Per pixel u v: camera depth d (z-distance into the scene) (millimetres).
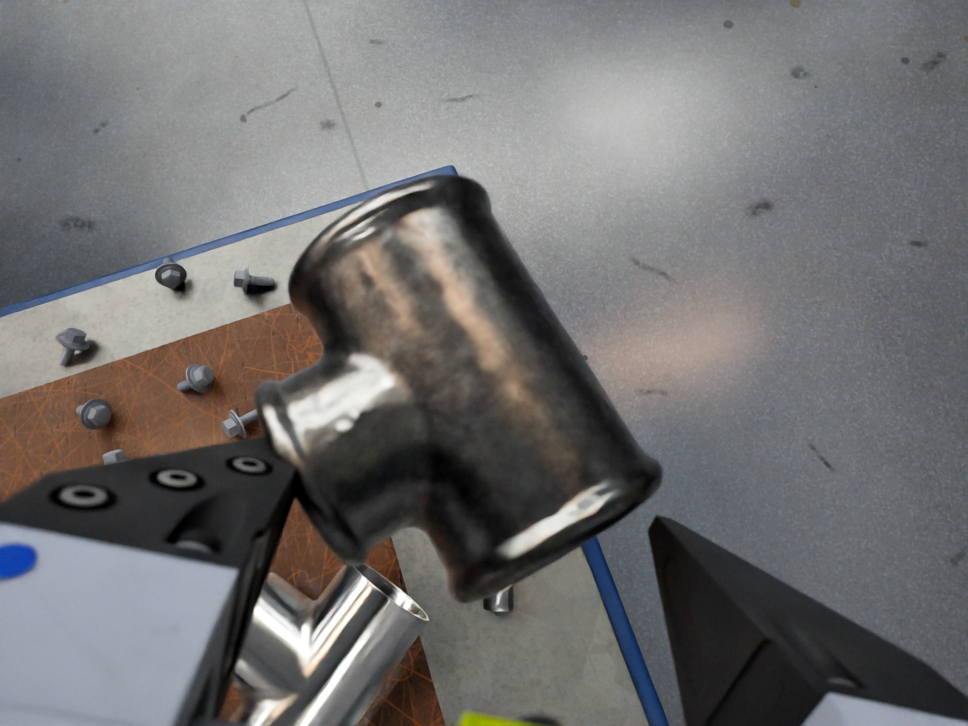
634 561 955
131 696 67
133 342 419
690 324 1059
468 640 358
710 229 1108
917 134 1144
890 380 1018
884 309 1053
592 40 1234
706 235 1105
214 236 1144
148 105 1232
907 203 1106
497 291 138
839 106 1168
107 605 74
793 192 1121
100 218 1164
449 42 1246
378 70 1234
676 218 1116
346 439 130
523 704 348
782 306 1061
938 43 1198
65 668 67
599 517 123
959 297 1053
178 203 1167
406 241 137
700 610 129
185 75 1249
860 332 1043
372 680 317
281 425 130
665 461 996
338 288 140
